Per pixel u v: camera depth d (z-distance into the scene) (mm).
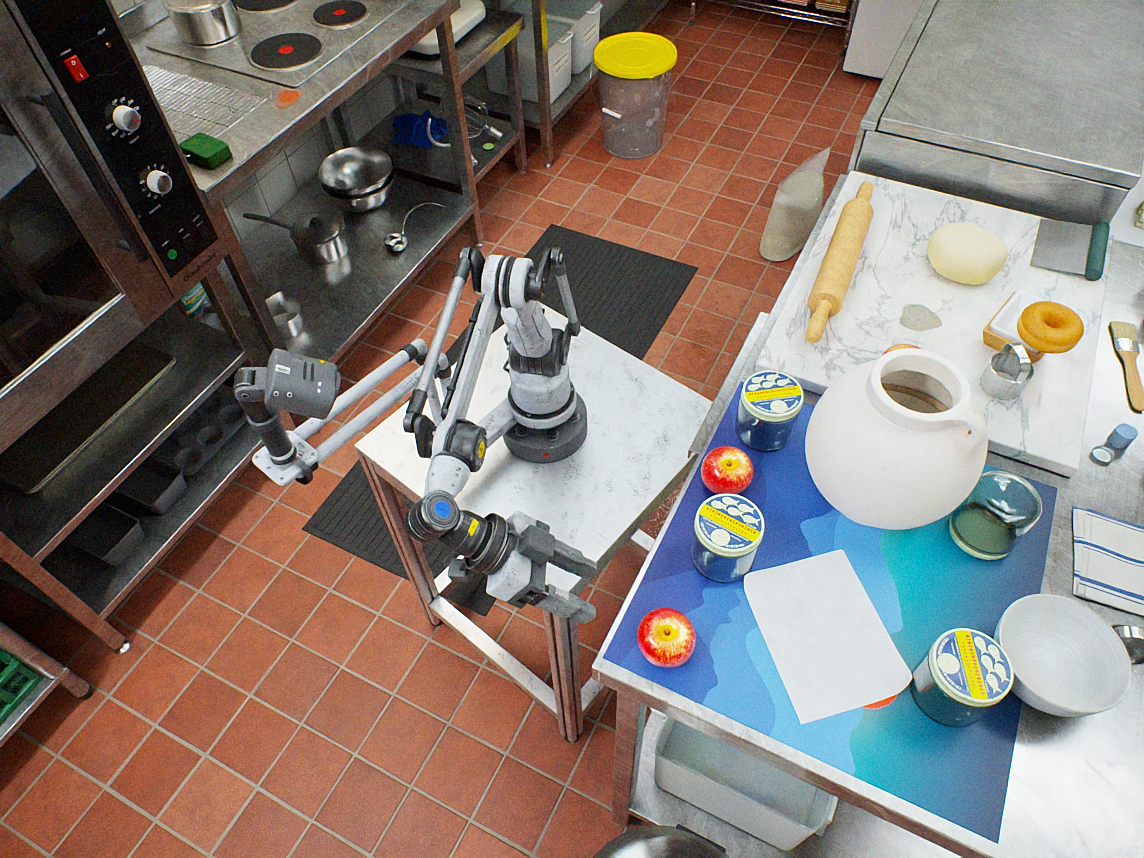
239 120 1840
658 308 2726
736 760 1525
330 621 2056
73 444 1848
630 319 2697
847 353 1327
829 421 1043
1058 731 970
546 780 1804
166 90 1959
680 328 2674
